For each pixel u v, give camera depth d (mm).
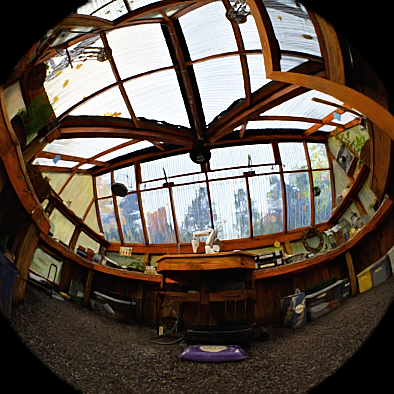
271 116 1303
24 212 437
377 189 199
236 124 1396
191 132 1999
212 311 1219
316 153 1786
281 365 229
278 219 2039
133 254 2388
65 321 473
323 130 1499
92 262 1852
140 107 1326
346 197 1217
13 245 568
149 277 1500
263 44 271
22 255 324
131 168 2424
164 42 920
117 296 1410
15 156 195
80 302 1260
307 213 1918
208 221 2245
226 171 2134
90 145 1429
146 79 1161
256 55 701
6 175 171
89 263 1659
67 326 415
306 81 203
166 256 892
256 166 1999
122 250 2397
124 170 2455
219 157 2135
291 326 787
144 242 2505
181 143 1859
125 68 923
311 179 1783
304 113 1131
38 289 684
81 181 2211
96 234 2266
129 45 738
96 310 1383
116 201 2519
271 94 927
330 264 1365
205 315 1515
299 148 1864
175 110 1645
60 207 1601
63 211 1661
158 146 1893
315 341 294
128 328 1060
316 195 1692
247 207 2123
